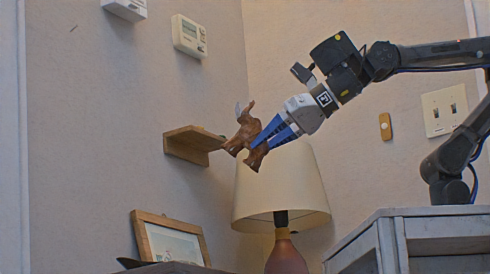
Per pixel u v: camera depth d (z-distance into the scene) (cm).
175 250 236.1
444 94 256.8
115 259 221.6
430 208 172.4
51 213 207.4
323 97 194.3
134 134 237.9
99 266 216.5
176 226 239.9
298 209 268.7
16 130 201.8
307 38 282.6
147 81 247.4
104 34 236.8
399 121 262.5
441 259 205.7
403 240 169.8
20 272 193.8
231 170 271.4
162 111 249.9
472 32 254.3
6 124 199.7
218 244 257.8
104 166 225.6
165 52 257.1
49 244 204.9
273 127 193.8
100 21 236.6
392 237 170.4
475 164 249.2
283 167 250.4
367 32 272.9
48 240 204.9
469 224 173.0
